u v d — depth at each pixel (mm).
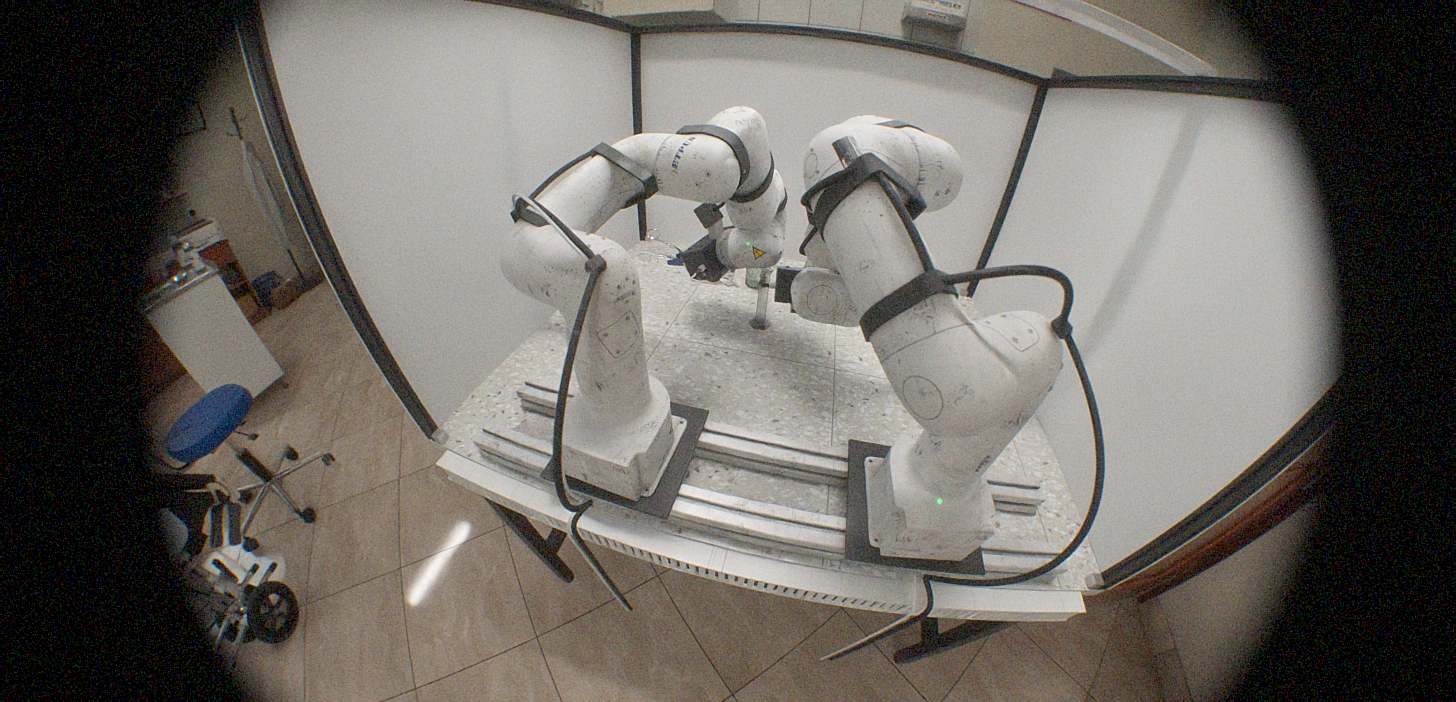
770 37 726
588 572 975
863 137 246
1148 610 756
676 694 734
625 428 392
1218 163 240
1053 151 612
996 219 849
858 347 751
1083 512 426
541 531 1057
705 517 400
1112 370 430
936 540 324
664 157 384
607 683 735
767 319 812
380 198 337
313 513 873
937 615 374
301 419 1208
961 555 344
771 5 1086
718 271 669
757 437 500
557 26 526
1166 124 314
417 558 893
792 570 393
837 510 457
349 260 317
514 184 569
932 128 769
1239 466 203
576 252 283
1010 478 450
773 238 597
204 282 833
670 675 772
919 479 352
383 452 1177
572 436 380
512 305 641
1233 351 231
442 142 402
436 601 807
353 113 267
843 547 378
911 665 794
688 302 849
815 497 472
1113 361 430
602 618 872
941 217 898
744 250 612
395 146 335
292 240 1992
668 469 442
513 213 328
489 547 980
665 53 791
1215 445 238
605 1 940
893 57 692
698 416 516
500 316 614
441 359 493
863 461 468
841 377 672
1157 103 323
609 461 360
